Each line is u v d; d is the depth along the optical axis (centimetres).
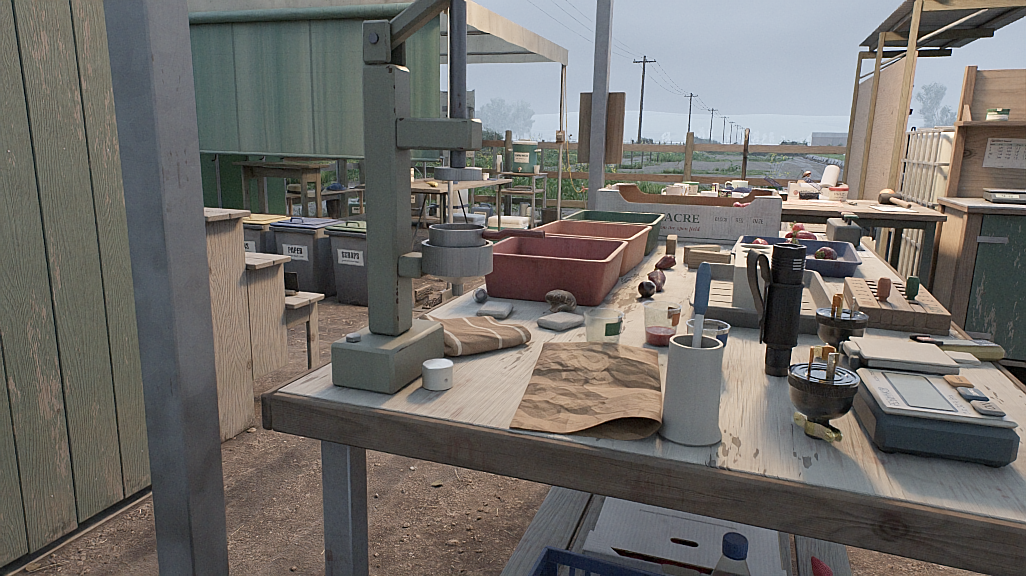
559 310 98.2
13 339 165.9
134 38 54.3
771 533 124.7
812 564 129.4
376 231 67.8
